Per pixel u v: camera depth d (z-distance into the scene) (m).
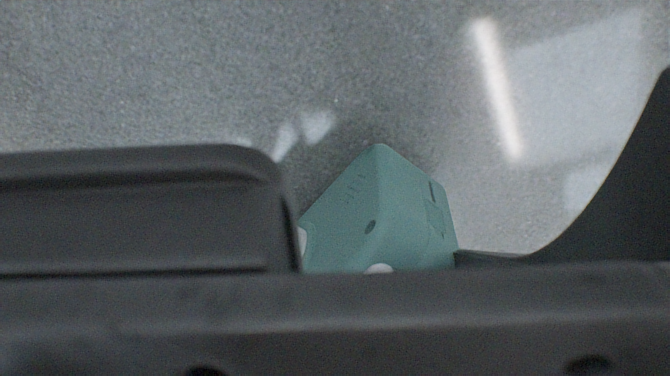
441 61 0.152
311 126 0.165
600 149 0.163
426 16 0.145
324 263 0.139
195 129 0.168
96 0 0.148
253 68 0.156
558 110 0.157
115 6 0.148
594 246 0.062
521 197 0.174
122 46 0.155
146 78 0.160
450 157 0.168
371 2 0.144
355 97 0.159
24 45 0.156
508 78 0.153
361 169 0.156
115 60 0.157
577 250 0.066
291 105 0.162
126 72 0.159
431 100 0.158
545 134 0.162
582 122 0.159
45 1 0.149
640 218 0.052
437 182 0.162
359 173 0.156
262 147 0.170
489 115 0.160
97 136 0.172
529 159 0.167
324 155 0.170
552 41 0.147
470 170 0.170
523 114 0.159
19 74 0.161
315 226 0.162
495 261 0.098
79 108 0.166
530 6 0.142
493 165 0.169
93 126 0.170
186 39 0.152
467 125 0.162
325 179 0.175
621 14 0.141
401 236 0.126
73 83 0.162
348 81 0.156
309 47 0.152
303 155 0.171
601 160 0.165
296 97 0.160
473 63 0.151
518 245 0.185
